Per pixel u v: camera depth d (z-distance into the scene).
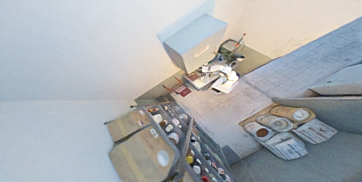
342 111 1.180
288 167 1.372
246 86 2.325
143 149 0.622
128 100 1.532
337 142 1.321
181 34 0.781
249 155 1.931
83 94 0.864
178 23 0.733
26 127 0.532
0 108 0.520
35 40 0.407
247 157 1.914
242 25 1.219
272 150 1.542
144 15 0.552
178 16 0.679
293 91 2.058
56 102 0.745
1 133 0.460
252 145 1.977
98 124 0.848
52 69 0.543
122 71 0.873
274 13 0.898
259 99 2.178
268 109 1.968
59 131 0.619
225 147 2.010
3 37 0.357
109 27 0.511
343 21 0.666
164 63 1.146
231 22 1.140
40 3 0.335
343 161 1.123
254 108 2.153
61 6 0.365
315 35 0.820
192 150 1.063
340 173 1.052
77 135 0.672
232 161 1.912
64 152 0.560
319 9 0.698
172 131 1.204
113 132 0.782
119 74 0.887
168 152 0.742
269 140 1.591
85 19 0.433
